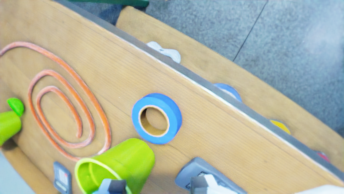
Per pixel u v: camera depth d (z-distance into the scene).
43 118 0.490
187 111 0.313
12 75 0.520
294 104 0.845
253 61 1.051
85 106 0.401
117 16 1.307
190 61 0.995
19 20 0.428
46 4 0.370
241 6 0.982
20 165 0.612
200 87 0.295
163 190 0.395
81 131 0.434
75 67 0.386
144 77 0.326
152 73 0.317
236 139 0.294
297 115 0.853
